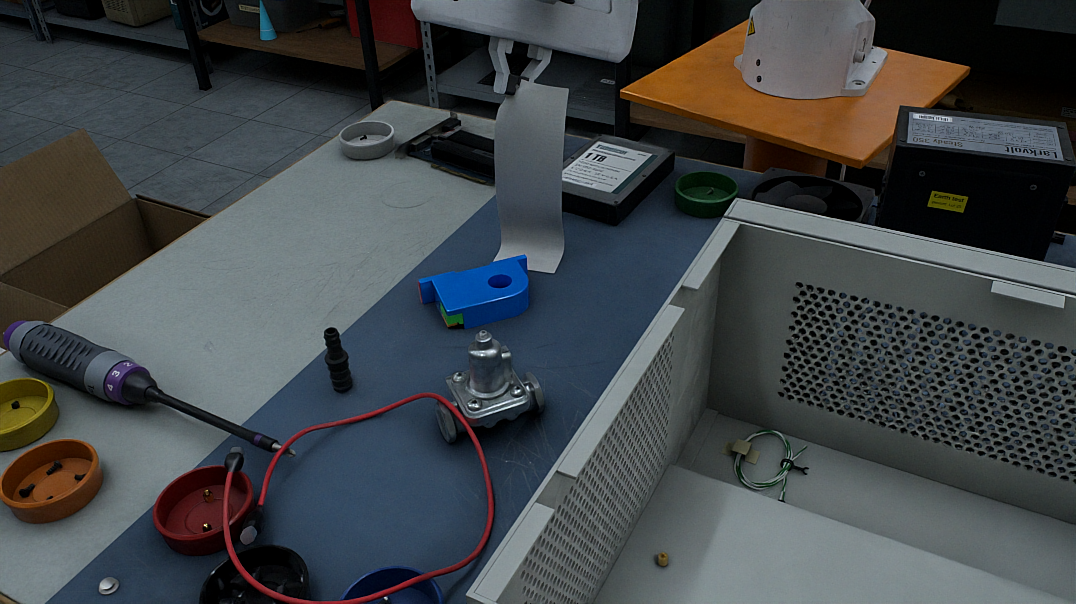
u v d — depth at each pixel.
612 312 0.846
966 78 2.441
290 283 0.907
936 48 2.593
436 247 0.952
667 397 0.606
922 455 0.655
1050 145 0.765
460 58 3.327
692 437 0.703
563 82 2.960
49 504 0.654
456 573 0.614
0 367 0.815
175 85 3.372
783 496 0.653
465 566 0.618
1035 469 0.616
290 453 0.684
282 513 0.662
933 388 0.651
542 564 0.460
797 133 1.071
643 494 0.616
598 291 0.874
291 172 1.101
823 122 1.092
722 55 1.278
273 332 0.843
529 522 0.416
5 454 0.725
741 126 1.095
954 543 0.617
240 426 0.708
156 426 0.745
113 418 0.755
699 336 0.645
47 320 1.357
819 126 1.084
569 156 1.105
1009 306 0.562
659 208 0.996
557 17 0.778
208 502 0.667
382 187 1.062
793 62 1.132
